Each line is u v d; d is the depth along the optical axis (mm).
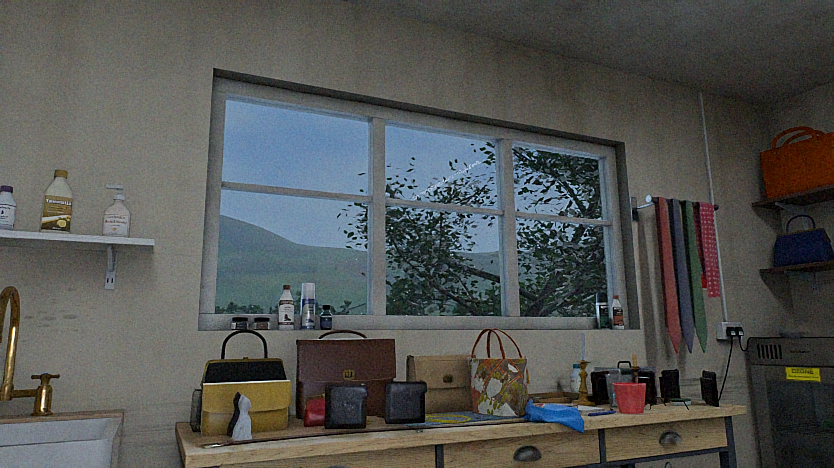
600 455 1779
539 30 2563
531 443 1678
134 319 1799
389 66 2363
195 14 2054
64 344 1708
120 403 1743
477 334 2318
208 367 1724
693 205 2800
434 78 2449
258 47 2134
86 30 1888
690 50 2757
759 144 3353
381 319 2222
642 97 2991
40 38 1825
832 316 3030
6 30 1788
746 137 3311
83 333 1734
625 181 2851
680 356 2780
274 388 1612
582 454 1748
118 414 1639
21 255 1701
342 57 2277
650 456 1868
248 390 1578
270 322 2040
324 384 1863
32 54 1808
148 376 1788
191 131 1976
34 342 1677
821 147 2959
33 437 1522
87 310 1749
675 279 2693
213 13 2083
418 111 2457
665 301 2640
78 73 1855
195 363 1852
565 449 1725
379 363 1927
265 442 1407
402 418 1666
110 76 1895
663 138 3005
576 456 1737
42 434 1531
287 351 1984
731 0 2353
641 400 1859
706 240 2784
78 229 1777
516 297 2511
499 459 1624
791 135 3294
